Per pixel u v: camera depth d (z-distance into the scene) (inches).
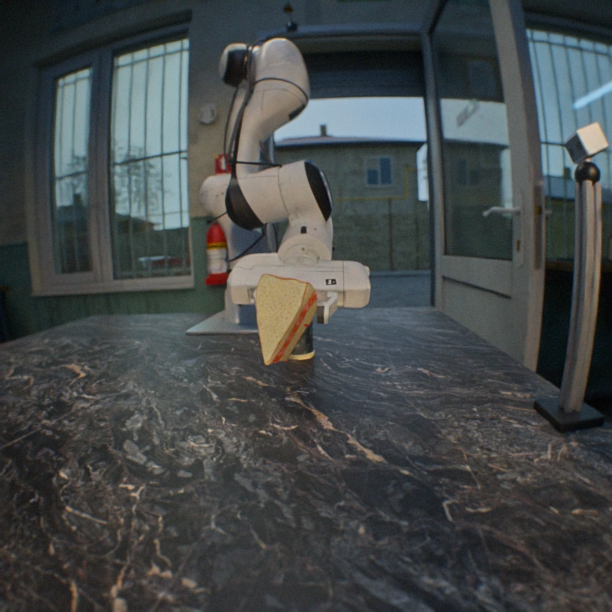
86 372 20.11
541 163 27.44
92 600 5.16
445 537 7.24
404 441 12.10
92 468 10.11
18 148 66.24
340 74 70.89
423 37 54.15
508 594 5.24
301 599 5.80
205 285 68.78
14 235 70.55
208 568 6.56
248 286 17.62
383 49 66.83
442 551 6.80
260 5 56.97
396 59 68.47
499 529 7.16
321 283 17.52
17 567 5.47
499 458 10.24
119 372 20.29
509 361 19.57
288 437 12.86
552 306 63.92
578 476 8.45
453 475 9.74
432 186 72.87
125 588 5.66
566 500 7.59
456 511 8.12
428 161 75.14
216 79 60.79
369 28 56.61
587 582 4.94
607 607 4.23
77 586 5.43
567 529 6.57
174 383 18.61
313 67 70.68
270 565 6.75
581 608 4.42
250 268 18.91
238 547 7.30
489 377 17.43
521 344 31.48
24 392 16.19
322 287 17.35
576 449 9.83
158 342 27.90
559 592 4.94
